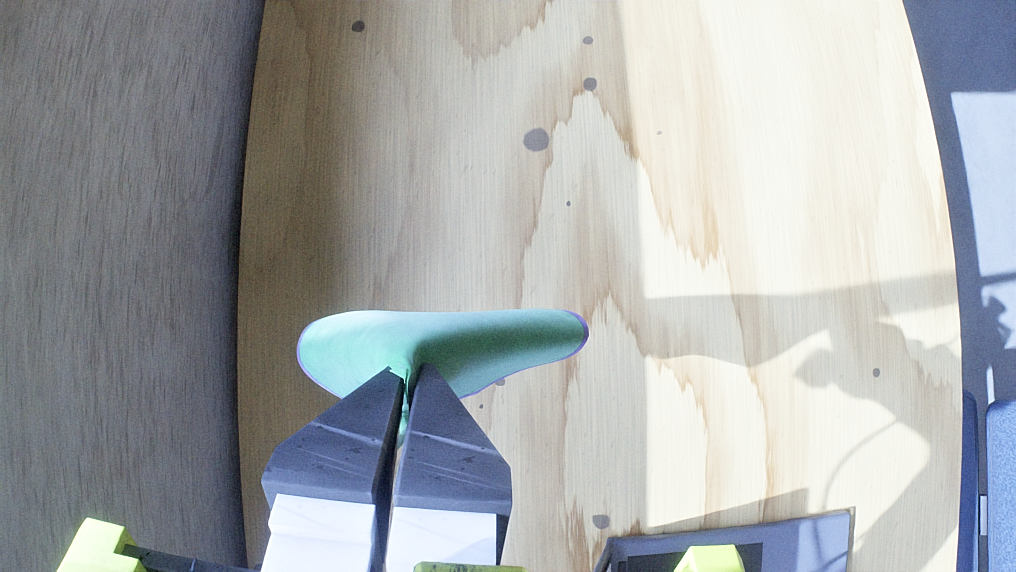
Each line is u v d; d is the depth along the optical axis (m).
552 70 0.482
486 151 0.475
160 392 0.366
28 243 0.238
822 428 0.450
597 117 0.478
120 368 0.320
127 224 0.330
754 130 0.476
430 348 0.180
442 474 0.126
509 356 0.228
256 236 0.469
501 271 0.465
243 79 0.499
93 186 0.292
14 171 0.225
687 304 0.462
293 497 0.119
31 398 0.236
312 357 0.253
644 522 0.444
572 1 0.489
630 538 0.432
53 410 0.253
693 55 0.484
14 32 0.216
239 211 0.505
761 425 0.451
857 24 0.489
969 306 1.198
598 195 0.471
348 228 0.469
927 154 0.475
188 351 0.409
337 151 0.476
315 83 0.483
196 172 0.422
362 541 0.115
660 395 0.455
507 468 0.130
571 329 0.265
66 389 0.265
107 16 0.286
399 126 0.478
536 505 0.447
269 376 0.458
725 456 0.449
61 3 0.245
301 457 0.125
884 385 0.453
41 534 0.231
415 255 0.467
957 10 1.283
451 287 0.464
